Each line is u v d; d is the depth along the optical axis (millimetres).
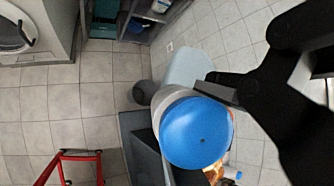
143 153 748
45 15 283
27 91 621
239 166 477
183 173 56
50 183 566
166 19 921
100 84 1027
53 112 754
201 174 57
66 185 592
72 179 710
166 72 371
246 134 468
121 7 1091
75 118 860
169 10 964
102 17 902
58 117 774
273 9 298
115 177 941
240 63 491
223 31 548
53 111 755
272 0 287
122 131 1029
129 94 1021
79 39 946
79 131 860
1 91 434
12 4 134
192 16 731
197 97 50
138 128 1117
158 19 875
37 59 583
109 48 1112
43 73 731
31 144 566
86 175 797
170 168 59
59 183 621
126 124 1061
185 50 410
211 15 597
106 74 1070
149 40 1238
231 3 469
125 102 1136
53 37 445
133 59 1242
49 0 262
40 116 674
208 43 647
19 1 148
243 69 480
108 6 785
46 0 240
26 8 193
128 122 1074
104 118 1004
